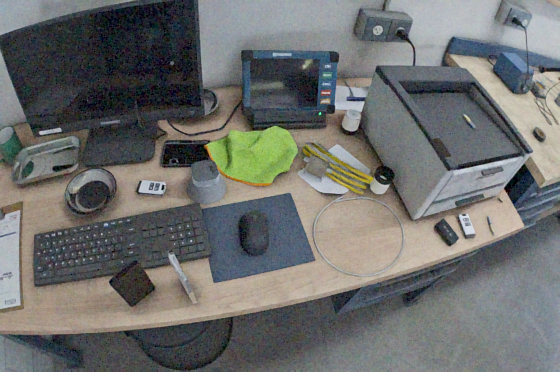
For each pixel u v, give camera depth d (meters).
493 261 1.632
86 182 0.826
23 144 0.902
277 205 0.844
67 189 0.783
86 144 0.900
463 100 0.906
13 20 0.674
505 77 1.078
